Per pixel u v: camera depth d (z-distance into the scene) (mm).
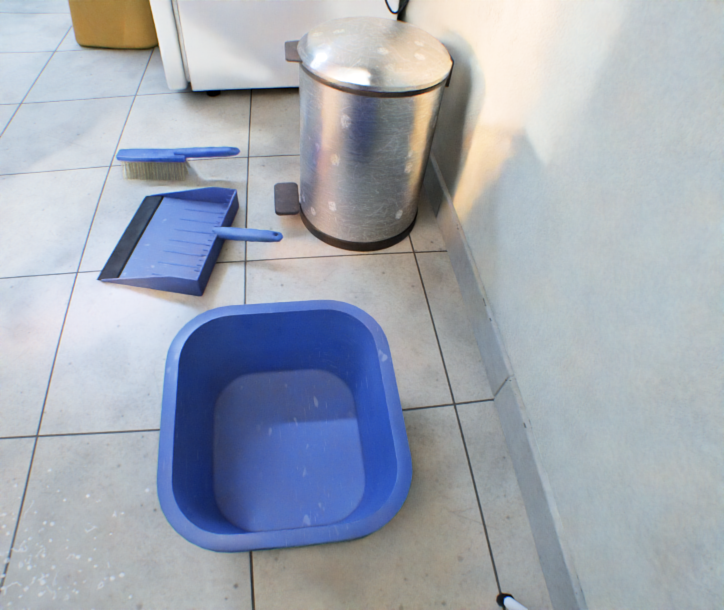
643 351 423
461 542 625
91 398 700
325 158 774
